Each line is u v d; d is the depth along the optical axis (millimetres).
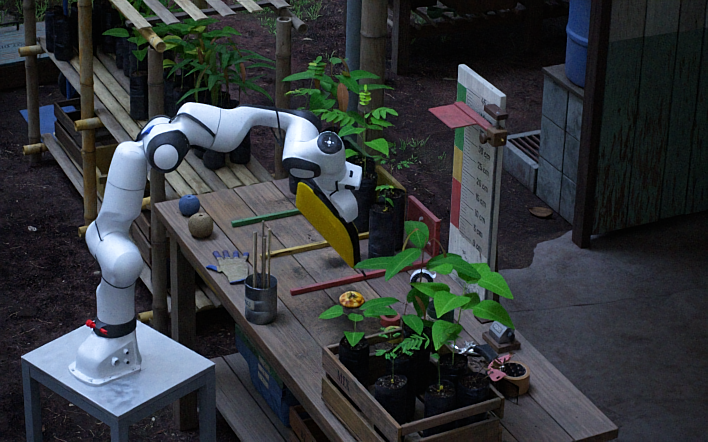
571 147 7762
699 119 7693
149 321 6860
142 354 5140
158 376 5037
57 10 7855
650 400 6600
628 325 7091
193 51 6979
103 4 7935
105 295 4960
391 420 4609
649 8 7331
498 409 4741
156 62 6392
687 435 6395
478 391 4699
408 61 9333
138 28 6378
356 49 6905
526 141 8410
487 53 9647
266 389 6080
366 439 4764
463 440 4707
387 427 4634
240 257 5751
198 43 7227
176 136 4798
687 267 7541
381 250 5685
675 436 6388
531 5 9569
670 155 7695
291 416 5785
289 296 5536
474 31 9935
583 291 7329
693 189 7836
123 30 7157
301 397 5076
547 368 5202
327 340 5308
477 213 5441
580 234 7648
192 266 5943
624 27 7309
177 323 6151
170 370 5068
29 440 5211
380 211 5660
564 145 7820
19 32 9352
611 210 7660
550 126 7896
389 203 5749
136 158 4837
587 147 7485
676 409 6548
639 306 7230
